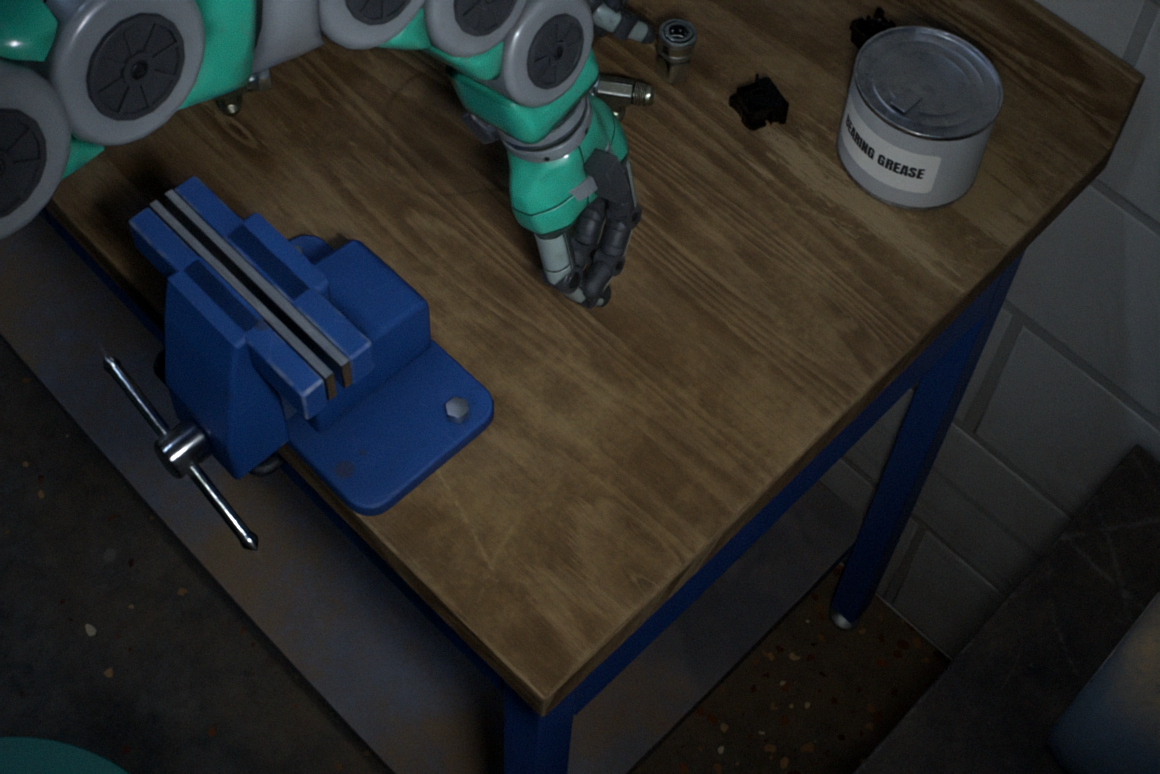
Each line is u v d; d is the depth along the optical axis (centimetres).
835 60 128.7
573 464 105.2
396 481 102.1
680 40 122.4
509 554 101.1
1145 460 126.7
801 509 185.0
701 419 107.7
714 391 109.1
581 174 93.5
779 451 106.6
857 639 197.6
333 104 122.9
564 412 107.5
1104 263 135.5
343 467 102.5
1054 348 147.5
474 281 113.5
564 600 99.4
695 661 173.3
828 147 122.9
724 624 176.0
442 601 99.2
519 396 108.1
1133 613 118.5
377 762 185.2
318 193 117.6
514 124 86.8
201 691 189.0
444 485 103.8
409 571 100.7
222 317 91.0
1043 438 156.5
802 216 118.7
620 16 120.0
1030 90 127.5
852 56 129.1
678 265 115.3
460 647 114.1
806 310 113.6
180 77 64.9
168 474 183.3
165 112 65.4
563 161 92.2
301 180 118.3
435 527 102.0
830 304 114.0
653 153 121.5
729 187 119.9
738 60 128.0
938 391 153.0
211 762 183.9
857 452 184.8
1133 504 124.2
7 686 187.6
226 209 95.6
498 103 85.8
